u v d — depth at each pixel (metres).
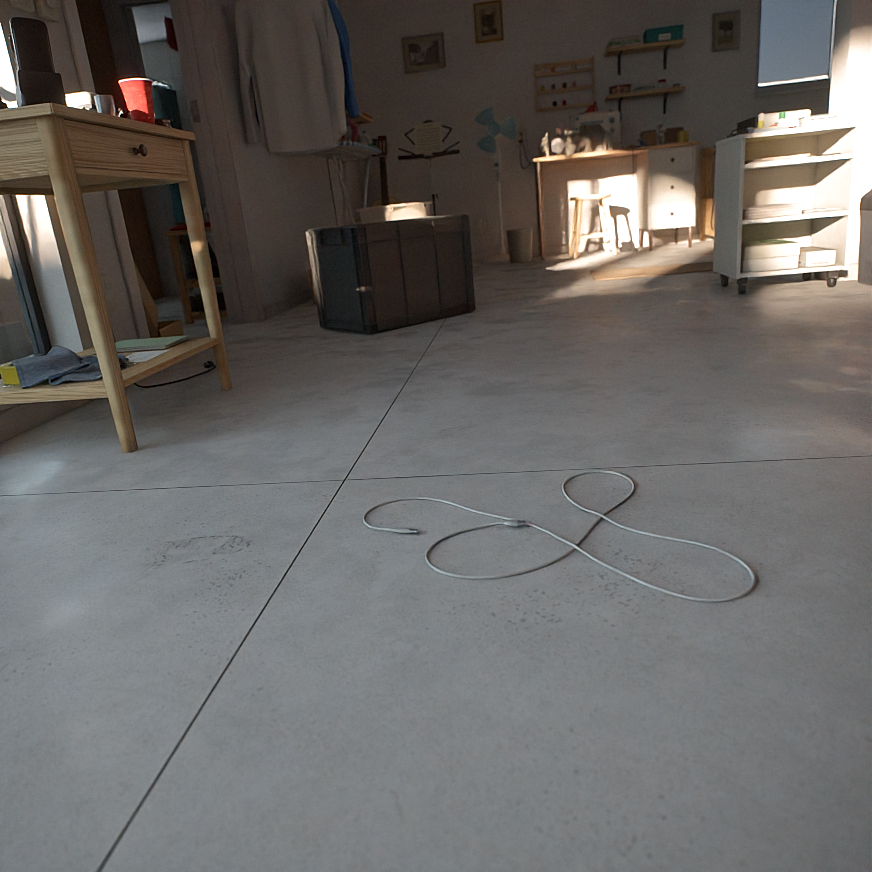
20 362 1.658
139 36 6.886
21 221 2.015
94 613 0.900
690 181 5.122
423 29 5.520
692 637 0.733
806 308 2.454
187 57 3.166
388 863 0.512
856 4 2.678
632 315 2.658
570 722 0.632
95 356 1.910
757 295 2.828
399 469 1.299
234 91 3.376
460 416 1.591
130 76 5.021
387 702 0.681
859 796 0.528
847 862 0.479
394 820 0.548
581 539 0.958
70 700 0.732
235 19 3.437
